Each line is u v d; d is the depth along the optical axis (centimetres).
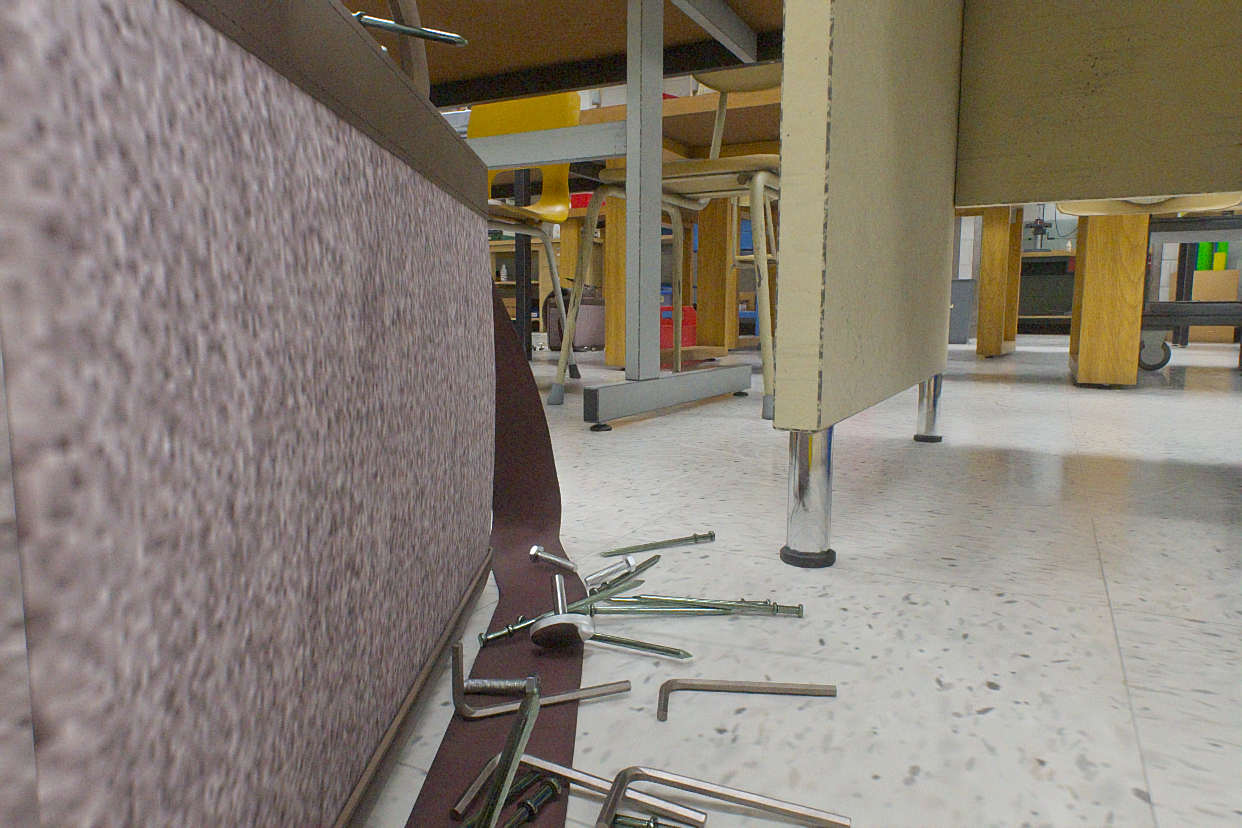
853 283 54.4
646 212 121.4
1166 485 78.8
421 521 29.6
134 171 12.2
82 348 10.9
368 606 23.5
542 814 25.8
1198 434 114.0
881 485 78.1
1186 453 97.7
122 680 11.8
